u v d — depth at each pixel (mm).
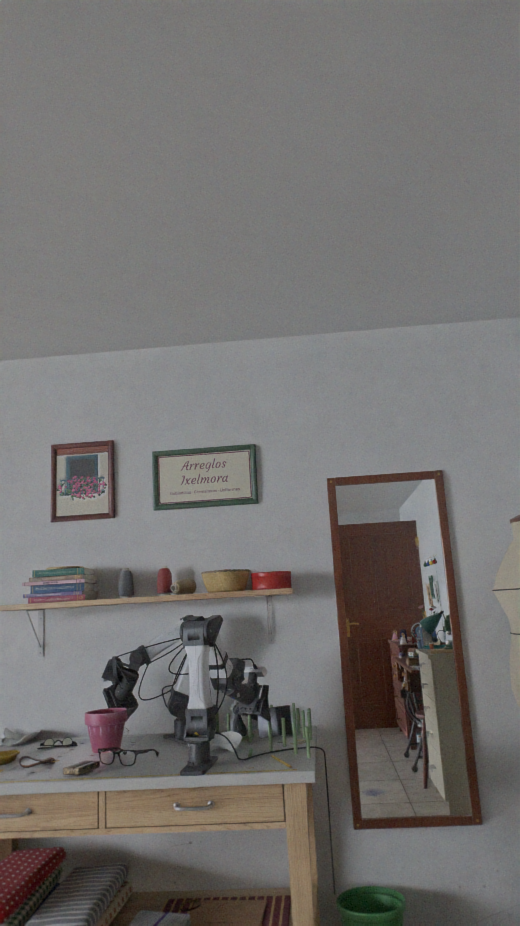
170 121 1576
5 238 2017
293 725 2101
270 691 2593
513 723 2503
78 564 2751
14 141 1611
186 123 1585
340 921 2415
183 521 2753
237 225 2020
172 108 1535
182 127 1597
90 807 1931
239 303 2538
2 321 2574
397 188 1884
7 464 2862
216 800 1908
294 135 1647
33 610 2633
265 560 2696
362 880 2436
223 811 1901
